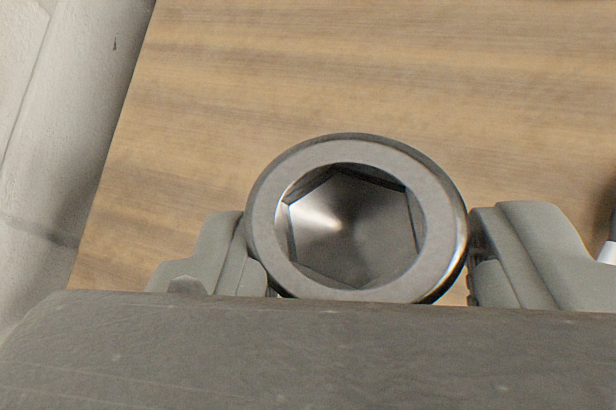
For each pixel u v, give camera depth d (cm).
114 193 44.2
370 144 8.5
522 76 31.9
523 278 7.0
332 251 9.6
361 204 9.5
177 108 43.1
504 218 8.4
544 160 30.4
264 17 41.2
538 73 31.5
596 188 29.0
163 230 41.2
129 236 42.5
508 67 32.4
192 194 40.7
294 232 9.9
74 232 64.9
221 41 42.6
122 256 42.4
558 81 30.9
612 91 29.6
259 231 9.2
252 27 41.5
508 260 7.4
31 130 54.2
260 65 40.4
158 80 44.7
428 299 7.9
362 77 36.5
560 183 29.8
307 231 9.8
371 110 35.7
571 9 31.5
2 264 54.9
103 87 63.5
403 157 8.2
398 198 9.1
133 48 67.3
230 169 39.6
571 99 30.4
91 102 62.1
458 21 34.3
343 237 9.6
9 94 50.3
